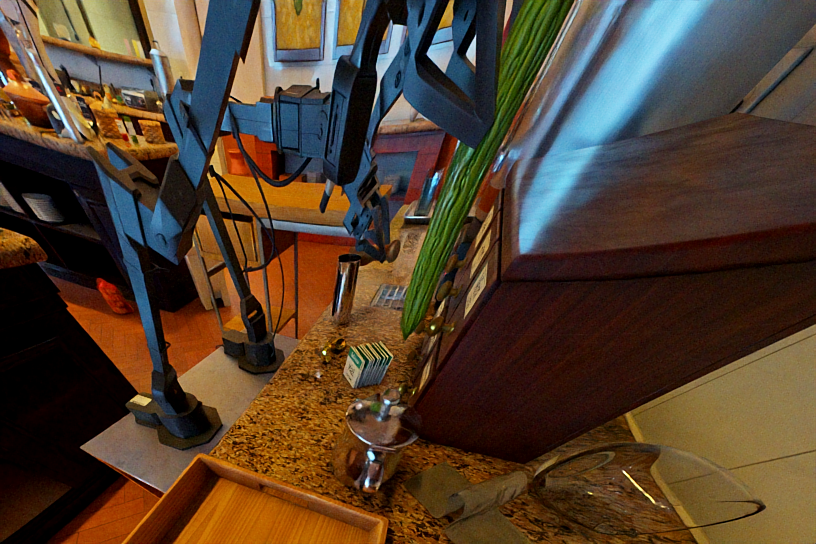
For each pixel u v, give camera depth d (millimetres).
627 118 362
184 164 258
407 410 233
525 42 171
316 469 327
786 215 166
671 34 334
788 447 258
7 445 975
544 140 397
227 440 360
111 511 1293
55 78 2111
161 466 564
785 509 245
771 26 334
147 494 1352
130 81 4193
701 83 348
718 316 186
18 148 2139
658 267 172
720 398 305
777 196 182
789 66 446
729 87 356
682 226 177
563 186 263
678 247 166
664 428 330
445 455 339
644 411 357
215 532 267
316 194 1044
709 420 303
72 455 1167
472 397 275
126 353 2208
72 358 1051
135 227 279
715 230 167
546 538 269
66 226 2580
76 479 1228
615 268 175
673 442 317
